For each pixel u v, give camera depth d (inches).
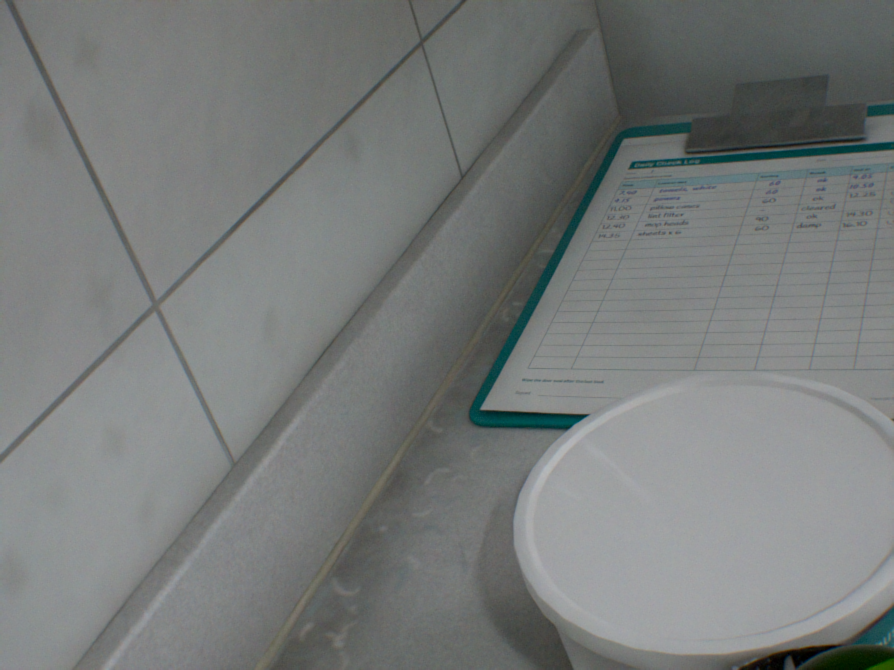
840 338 22.61
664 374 23.16
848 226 25.78
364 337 22.40
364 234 23.41
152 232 18.16
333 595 20.70
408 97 24.82
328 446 21.39
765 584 14.04
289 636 20.15
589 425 17.32
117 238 17.51
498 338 26.10
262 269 20.56
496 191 27.19
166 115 18.39
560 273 27.34
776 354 22.74
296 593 20.59
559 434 22.74
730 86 33.77
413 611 19.86
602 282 26.53
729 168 29.41
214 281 19.45
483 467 22.52
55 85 16.43
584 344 24.71
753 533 14.76
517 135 28.16
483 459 22.73
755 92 30.89
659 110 35.11
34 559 16.23
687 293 25.29
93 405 17.14
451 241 25.34
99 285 17.21
